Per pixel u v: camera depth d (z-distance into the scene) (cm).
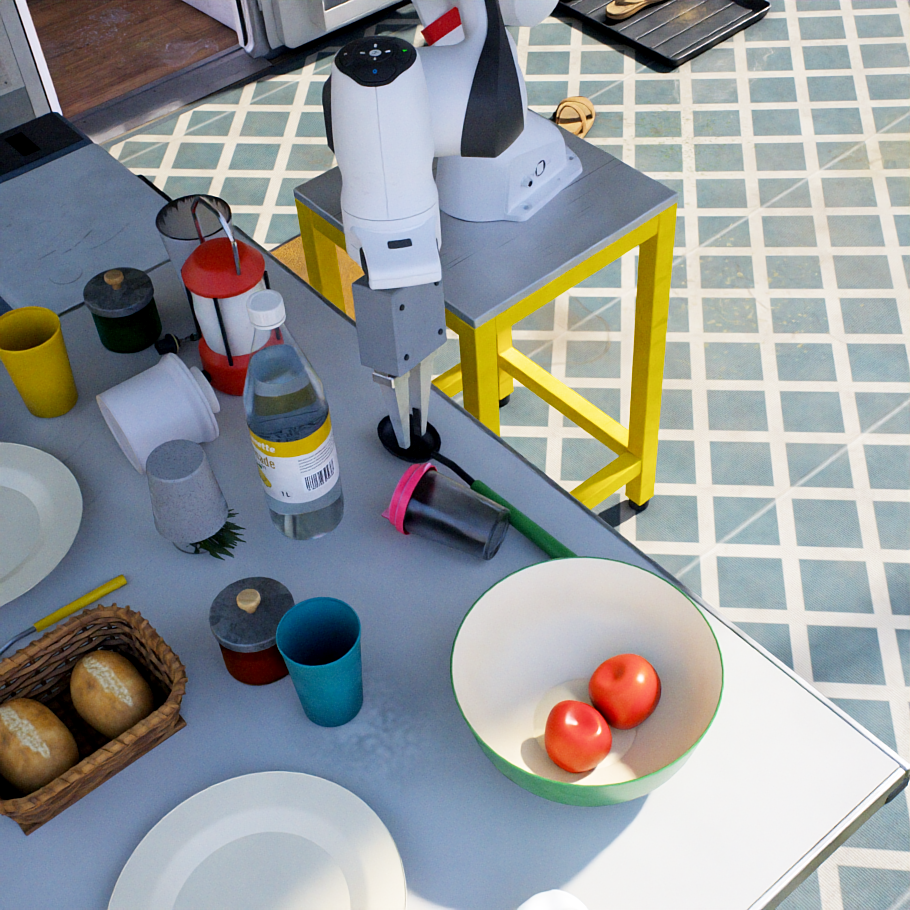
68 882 116.9
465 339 177.3
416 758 122.9
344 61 111.8
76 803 122.0
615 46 342.1
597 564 125.2
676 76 330.9
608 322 270.5
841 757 120.8
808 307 270.0
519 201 188.0
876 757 120.6
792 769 120.2
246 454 150.9
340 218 189.5
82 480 149.5
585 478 241.7
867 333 263.7
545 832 117.2
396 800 120.1
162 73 345.7
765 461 242.0
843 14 344.8
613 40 344.1
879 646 213.6
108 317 158.8
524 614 127.1
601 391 256.9
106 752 117.7
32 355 148.7
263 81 340.3
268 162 316.0
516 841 116.8
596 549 138.6
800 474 239.4
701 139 312.2
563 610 128.2
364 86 110.5
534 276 178.3
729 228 289.0
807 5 349.0
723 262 281.3
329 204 191.9
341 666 118.3
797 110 317.5
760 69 330.5
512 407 255.3
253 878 115.5
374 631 133.0
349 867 115.1
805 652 213.5
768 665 127.7
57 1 372.9
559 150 190.5
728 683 126.6
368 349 125.9
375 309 122.5
